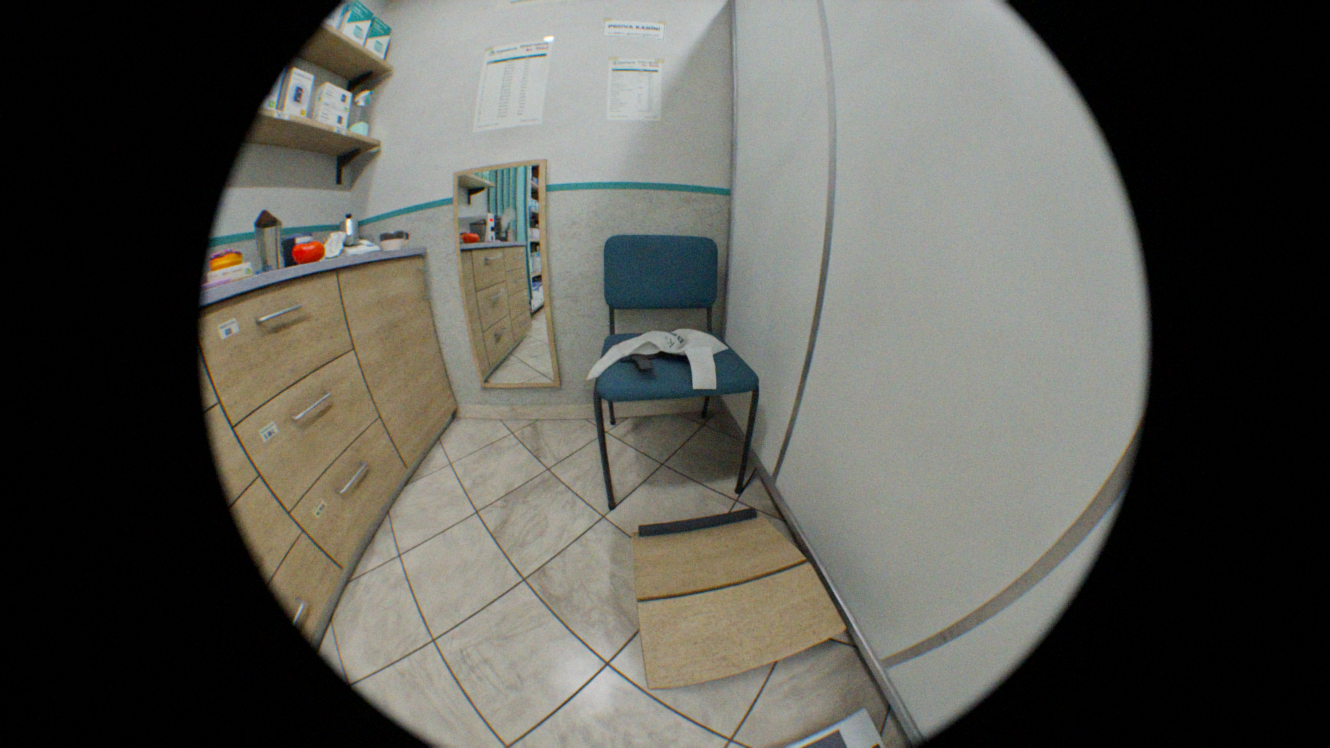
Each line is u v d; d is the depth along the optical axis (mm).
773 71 565
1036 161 101
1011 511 141
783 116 583
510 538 618
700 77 803
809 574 365
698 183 971
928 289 299
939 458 269
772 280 769
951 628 140
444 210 809
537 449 1015
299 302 293
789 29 430
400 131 618
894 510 331
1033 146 97
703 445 1109
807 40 391
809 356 611
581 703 238
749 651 246
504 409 1158
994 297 198
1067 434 96
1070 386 100
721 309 1175
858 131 365
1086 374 82
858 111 347
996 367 198
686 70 783
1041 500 106
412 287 782
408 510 585
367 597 259
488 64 616
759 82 653
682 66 774
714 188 988
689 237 969
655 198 967
